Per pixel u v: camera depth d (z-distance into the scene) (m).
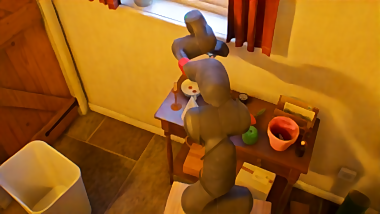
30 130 2.310
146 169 2.484
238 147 1.724
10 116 2.110
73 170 2.008
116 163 2.505
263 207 1.615
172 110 1.851
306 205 2.350
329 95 1.779
